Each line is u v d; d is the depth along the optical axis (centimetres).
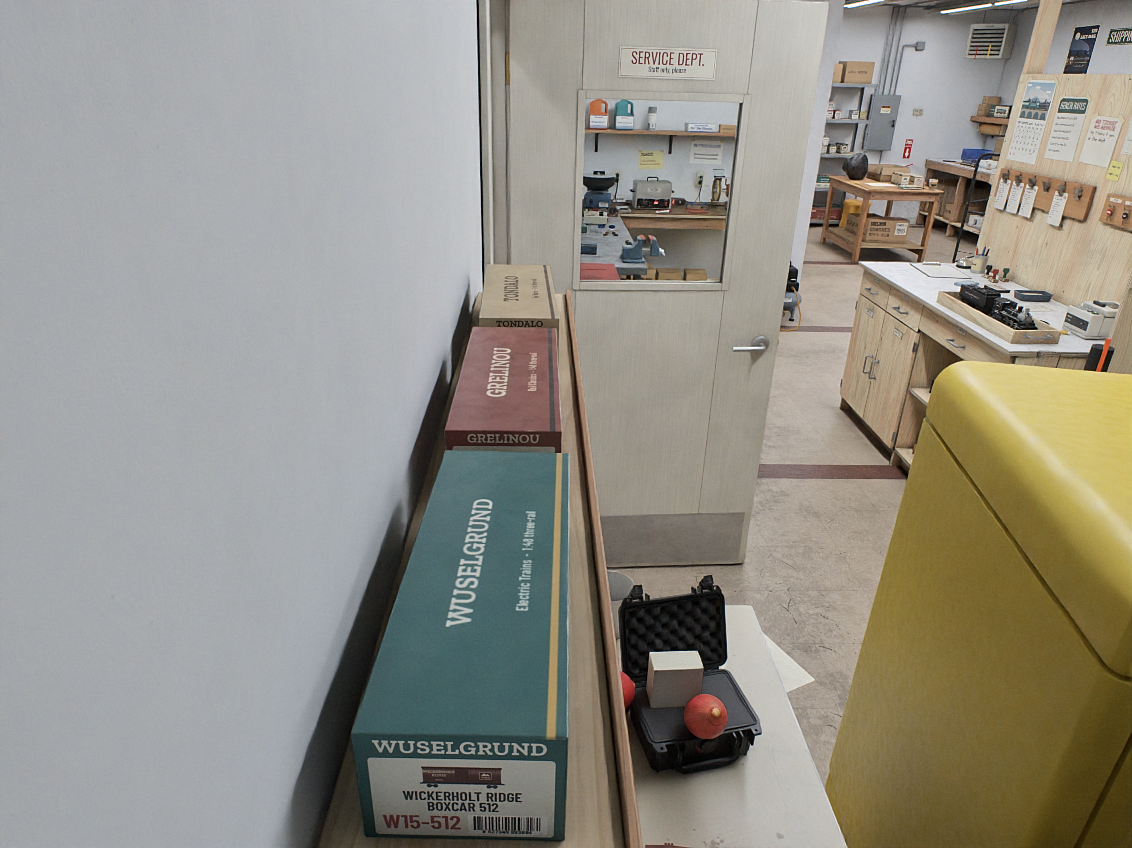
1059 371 154.7
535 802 37.9
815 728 234.5
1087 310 305.7
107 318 20.1
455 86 100.7
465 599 45.3
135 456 21.6
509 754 36.5
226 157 27.6
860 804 181.0
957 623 137.8
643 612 136.6
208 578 26.5
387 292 57.1
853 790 187.3
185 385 24.6
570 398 92.9
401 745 36.3
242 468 29.4
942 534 148.6
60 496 18.2
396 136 60.0
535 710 37.5
